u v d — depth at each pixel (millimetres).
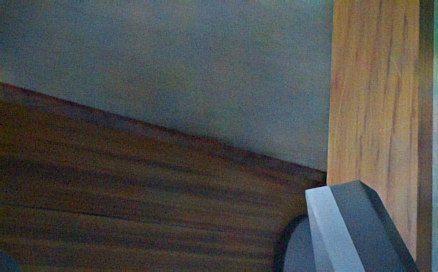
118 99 962
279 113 982
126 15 629
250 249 1401
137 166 1177
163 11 613
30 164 1013
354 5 287
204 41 688
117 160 1143
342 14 290
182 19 630
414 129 260
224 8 596
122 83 873
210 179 1320
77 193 1076
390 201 261
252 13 604
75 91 932
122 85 883
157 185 1211
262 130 1110
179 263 1240
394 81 269
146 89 895
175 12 614
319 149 1247
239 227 1378
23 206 1006
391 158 264
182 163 1264
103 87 900
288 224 1502
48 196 1034
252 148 1283
